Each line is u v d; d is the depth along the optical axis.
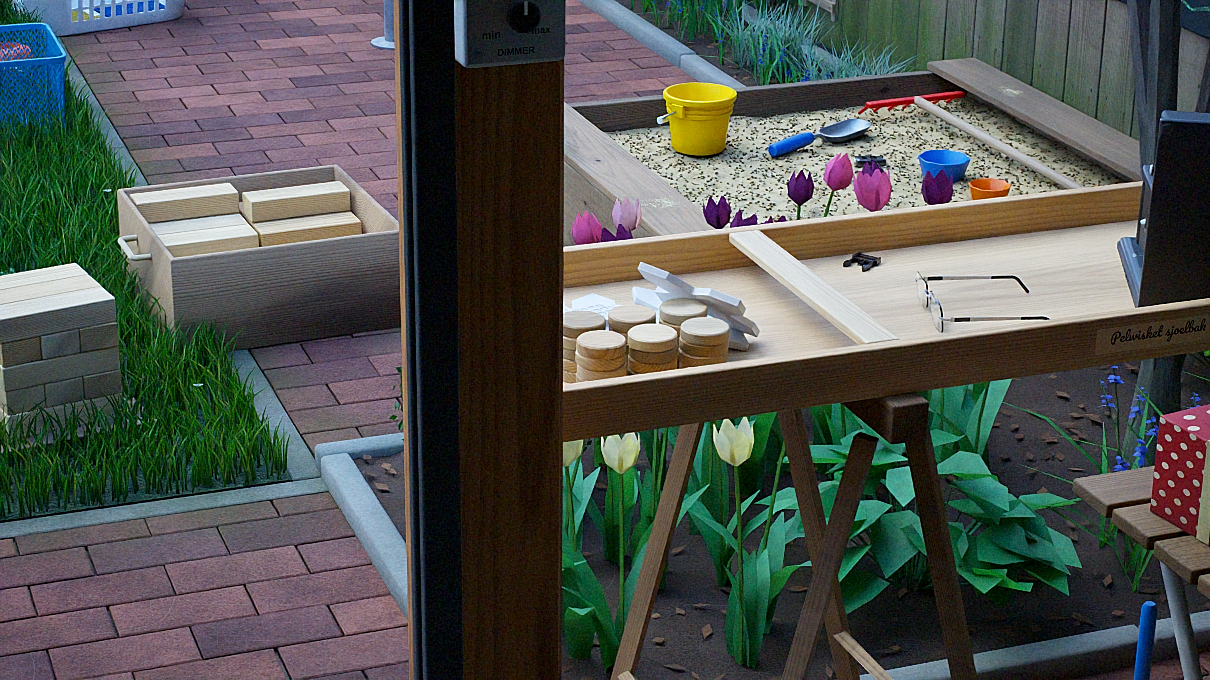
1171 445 2.192
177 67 6.403
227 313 4.465
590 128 5.065
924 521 2.578
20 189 5.243
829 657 3.378
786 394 2.441
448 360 1.960
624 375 2.431
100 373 4.106
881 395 2.483
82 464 3.898
